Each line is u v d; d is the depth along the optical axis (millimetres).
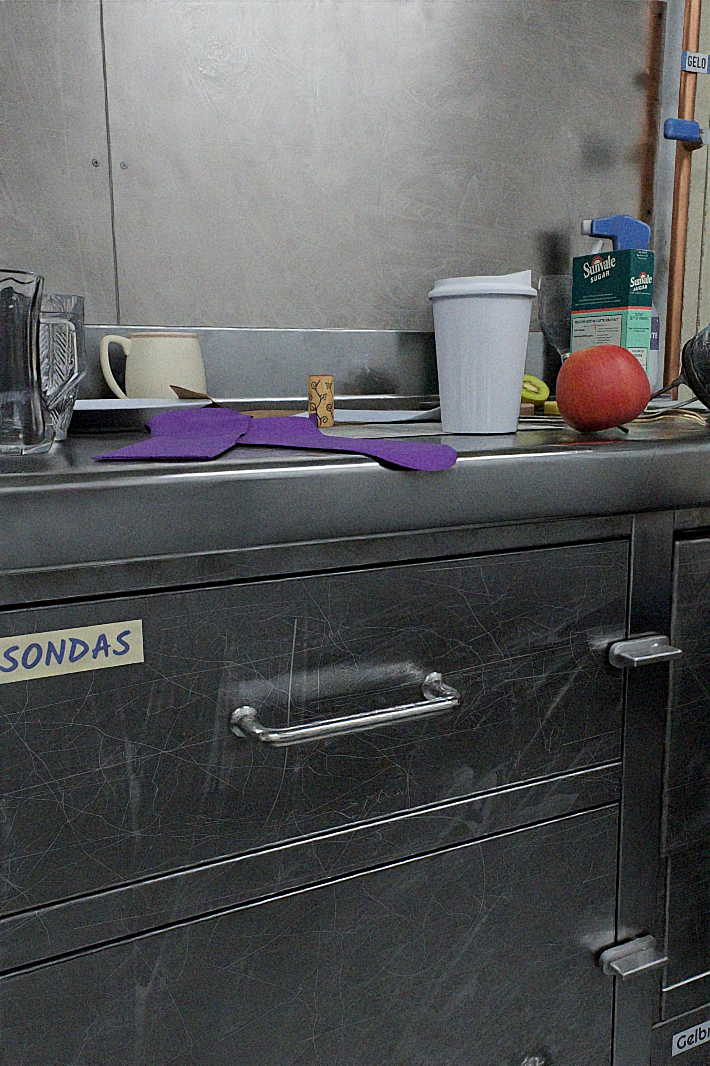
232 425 660
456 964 640
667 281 1381
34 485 446
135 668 507
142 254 1032
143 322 1043
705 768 735
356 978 604
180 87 1025
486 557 602
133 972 532
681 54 1330
